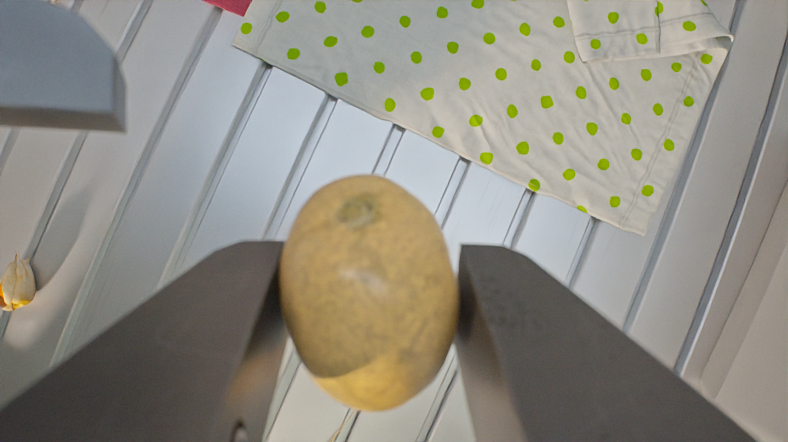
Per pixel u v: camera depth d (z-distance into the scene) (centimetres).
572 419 6.2
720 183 35.4
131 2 34.6
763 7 36.2
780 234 32.3
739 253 35.2
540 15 34.9
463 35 34.6
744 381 28.3
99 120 7.6
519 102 34.7
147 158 35.3
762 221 35.4
